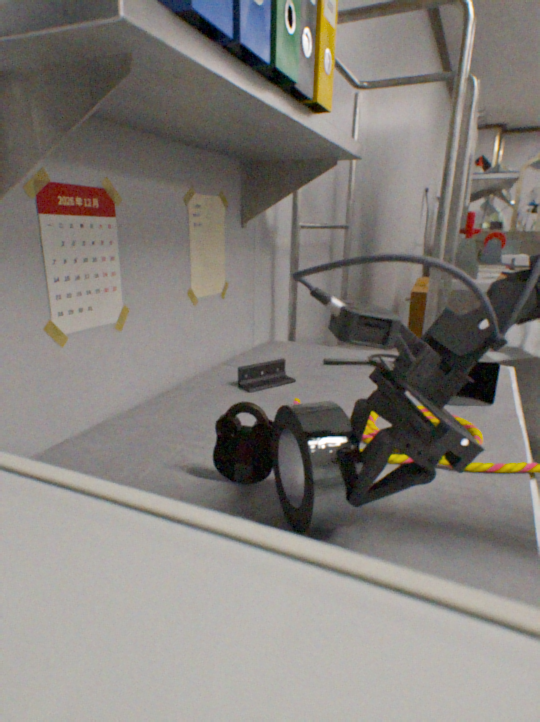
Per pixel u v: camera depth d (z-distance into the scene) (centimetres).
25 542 20.2
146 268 84.6
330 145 88.5
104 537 20.6
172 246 90.7
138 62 45.9
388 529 47.4
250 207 113.8
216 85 52.5
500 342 35.2
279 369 93.3
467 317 36.7
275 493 53.4
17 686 14.1
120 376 82.0
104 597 17.3
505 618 16.5
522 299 34.1
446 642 15.7
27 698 13.7
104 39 40.6
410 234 373.8
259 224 124.1
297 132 77.0
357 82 155.9
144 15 38.7
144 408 77.7
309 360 107.6
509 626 16.4
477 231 190.7
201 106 61.6
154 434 68.1
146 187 81.8
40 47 42.9
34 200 62.3
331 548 19.7
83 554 19.5
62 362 70.0
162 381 93.6
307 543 20.0
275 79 62.8
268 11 52.9
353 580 18.3
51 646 15.3
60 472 25.5
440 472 58.7
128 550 19.8
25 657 15.0
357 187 208.9
